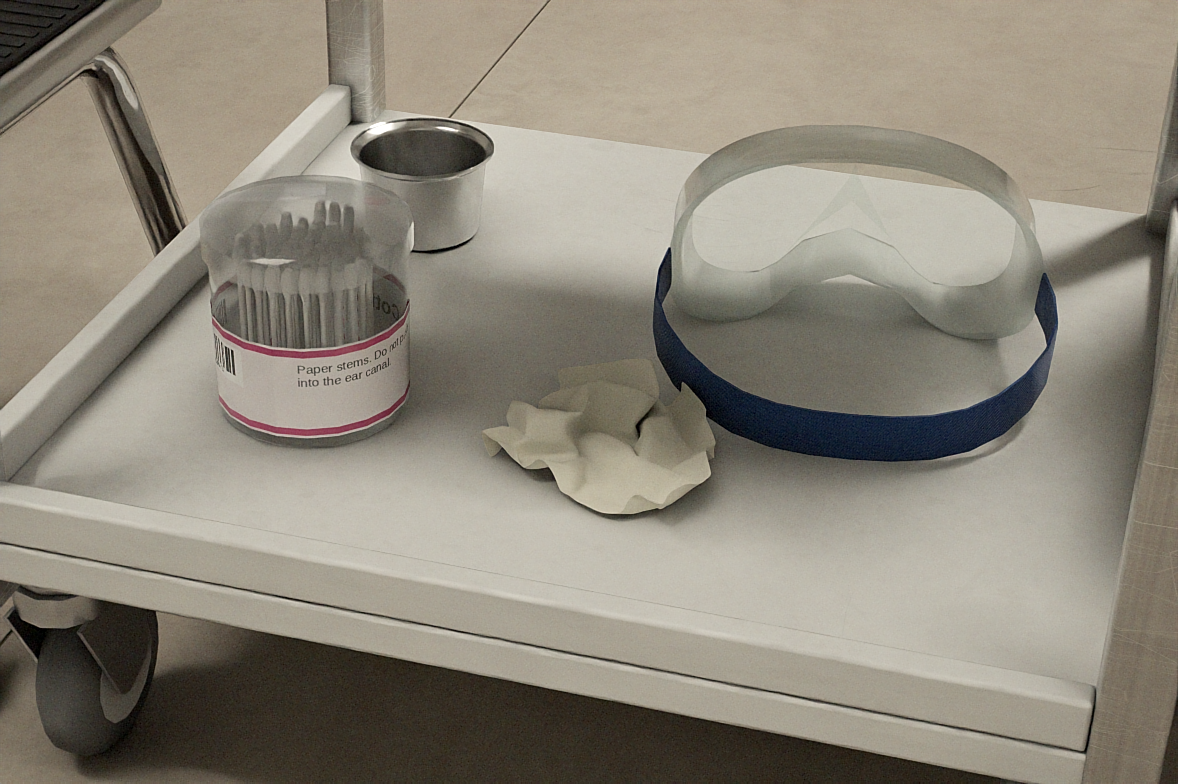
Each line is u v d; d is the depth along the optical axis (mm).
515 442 810
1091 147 1417
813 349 894
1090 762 672
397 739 875
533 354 884
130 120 1004
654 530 775
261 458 809
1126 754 666
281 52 1523
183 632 933
